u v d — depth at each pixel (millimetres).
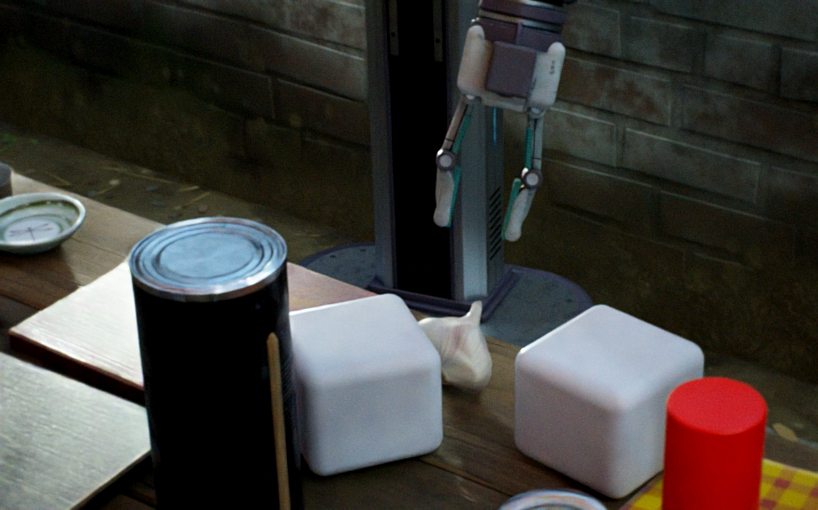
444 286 2466
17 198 1666
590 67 2789
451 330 1384
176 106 3364
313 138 3198
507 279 2533
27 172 3489
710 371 2822
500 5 1344
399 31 2318
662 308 2889
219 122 3314
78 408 1377
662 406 1272
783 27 2567
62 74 3518
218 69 3263
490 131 2380
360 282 2558
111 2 3359
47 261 1609
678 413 1039
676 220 2808
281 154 3253
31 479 1301
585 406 1258
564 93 2833
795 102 2606
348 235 3229
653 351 1286
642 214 2841
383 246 2477
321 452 1298
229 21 3202
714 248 2790
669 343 1294
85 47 3449
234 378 1183
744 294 2785
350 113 3118
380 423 1302
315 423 1287
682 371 1278
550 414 1286
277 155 3260
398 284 2495
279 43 3150
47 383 1408
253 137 3278
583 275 2957
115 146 3511
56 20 3470
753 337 2808
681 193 2785
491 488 1309
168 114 3386
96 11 3393
